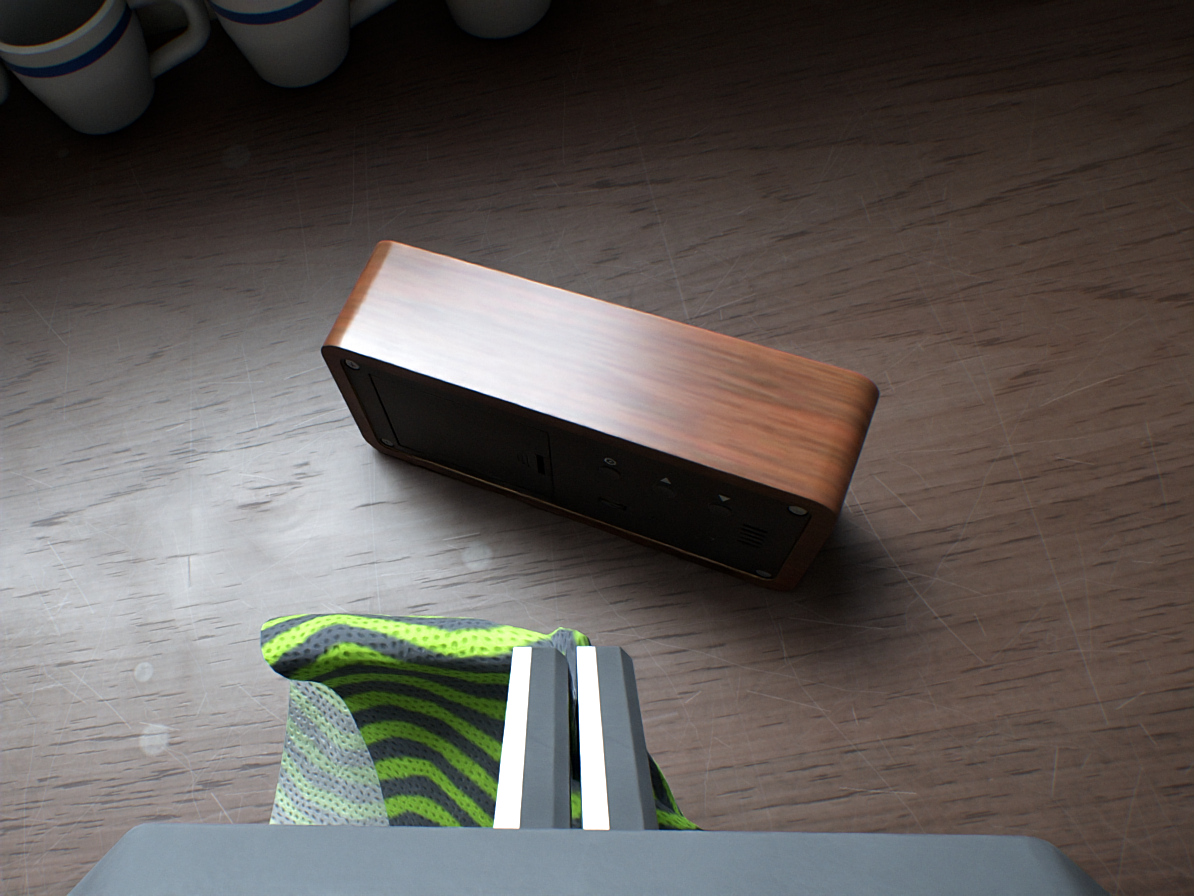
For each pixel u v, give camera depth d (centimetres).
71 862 29.2
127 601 32.1
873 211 33.3
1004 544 28.5
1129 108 33.3
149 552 32.7
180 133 39.6
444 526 31.4
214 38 41.3
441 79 38.5
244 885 8.9
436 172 36.8
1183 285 30.6
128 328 36.3
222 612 31.5
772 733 27.5
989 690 27.1
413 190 36.7
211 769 29.6
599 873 8.7
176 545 32.6
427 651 17.0
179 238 37.5
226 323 35.7
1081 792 25.8
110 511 33.5
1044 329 30.8
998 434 29.7
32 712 31.2
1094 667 26.9
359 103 38.7
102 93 37.4
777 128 35.2
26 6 38.1
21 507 34.1
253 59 37.8
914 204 33.2
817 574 29.0
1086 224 31.9
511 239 35.1
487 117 37.4
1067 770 26.1
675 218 34.4
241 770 29.5
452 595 30.5
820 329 32.0
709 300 33.0
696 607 29.2
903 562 28.8
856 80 35.4
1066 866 8.4
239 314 35.8
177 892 8.9
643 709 28.3
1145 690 26.5
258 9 34.8
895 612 28.3
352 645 17.5
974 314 31.3
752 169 34.7
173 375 35.2
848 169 34.1
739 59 36.6
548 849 9.0
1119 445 29.1
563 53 38.0
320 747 22.8
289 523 32.3
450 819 20.7
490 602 30.2
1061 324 30.8
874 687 27.6
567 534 30.7
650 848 8.9
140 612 31.9
